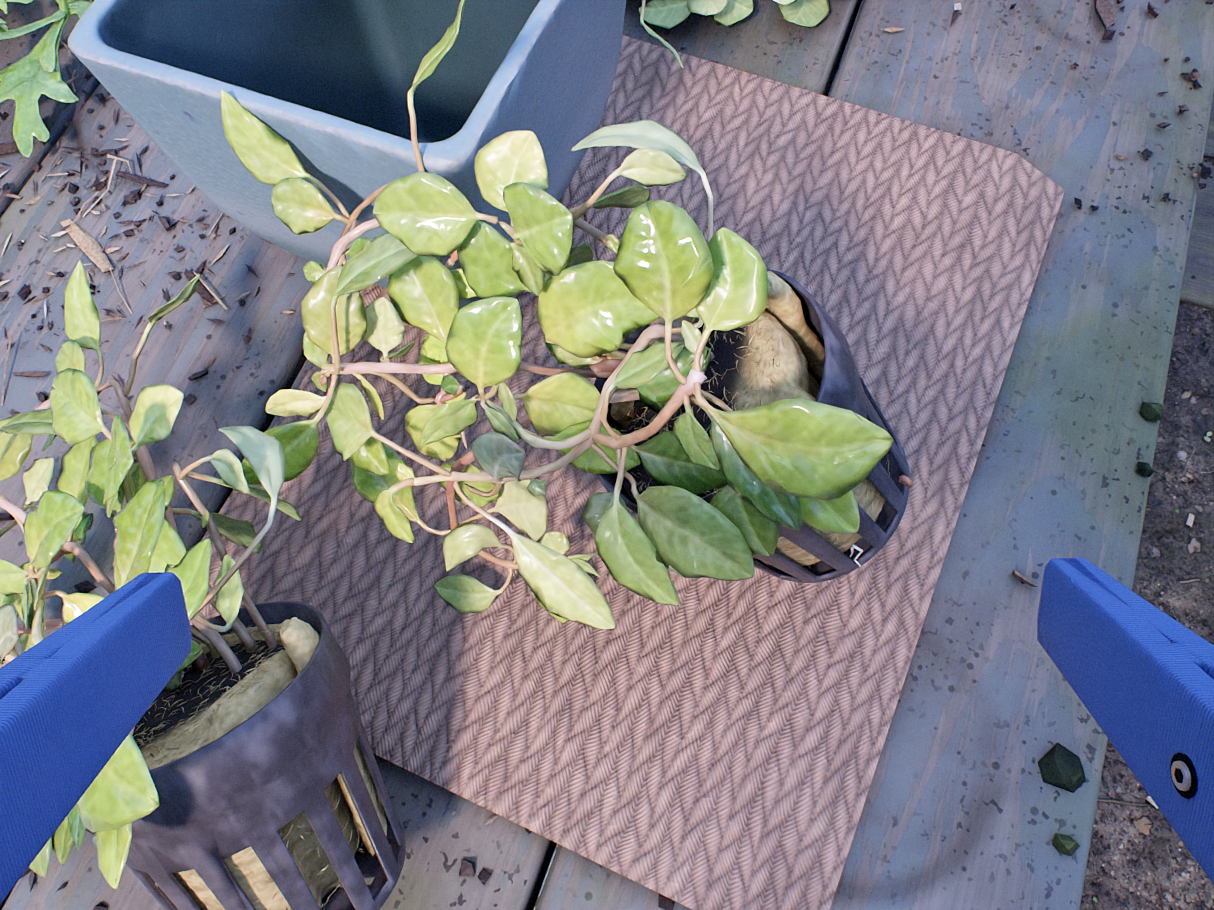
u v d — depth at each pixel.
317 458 0.242
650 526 0.165
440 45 0.154
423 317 0.178
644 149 0.150
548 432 0.180
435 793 0.213
